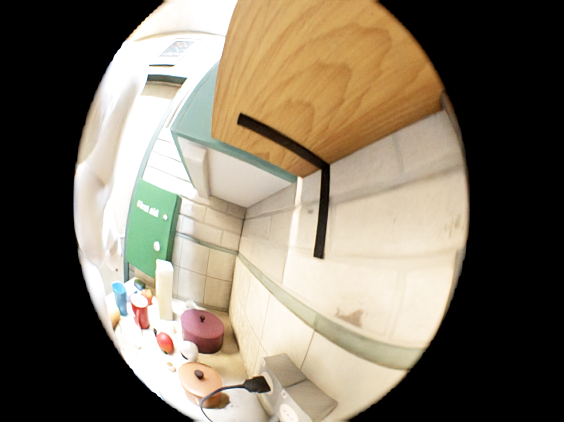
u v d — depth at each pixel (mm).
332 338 111
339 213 171
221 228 662
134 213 367
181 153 277
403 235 80
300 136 170
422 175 67
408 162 83
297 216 268
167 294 328
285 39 64
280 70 93
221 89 119
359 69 65
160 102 602
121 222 423
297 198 283
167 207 456
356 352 73
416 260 60
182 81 641
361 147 148
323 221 193
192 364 140
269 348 198
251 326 300
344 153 172
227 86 115
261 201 515
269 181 331
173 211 470
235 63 89
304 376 99
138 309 175
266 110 142
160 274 322
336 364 79
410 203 78
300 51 72
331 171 205
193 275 549
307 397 58
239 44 71
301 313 178
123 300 147
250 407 96
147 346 116
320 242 187
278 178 304
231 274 637
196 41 659
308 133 161
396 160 100
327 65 76
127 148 469
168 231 446
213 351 271
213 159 282
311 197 240
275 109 138
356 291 113
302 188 275
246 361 257
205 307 542
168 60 535
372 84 70
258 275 370
